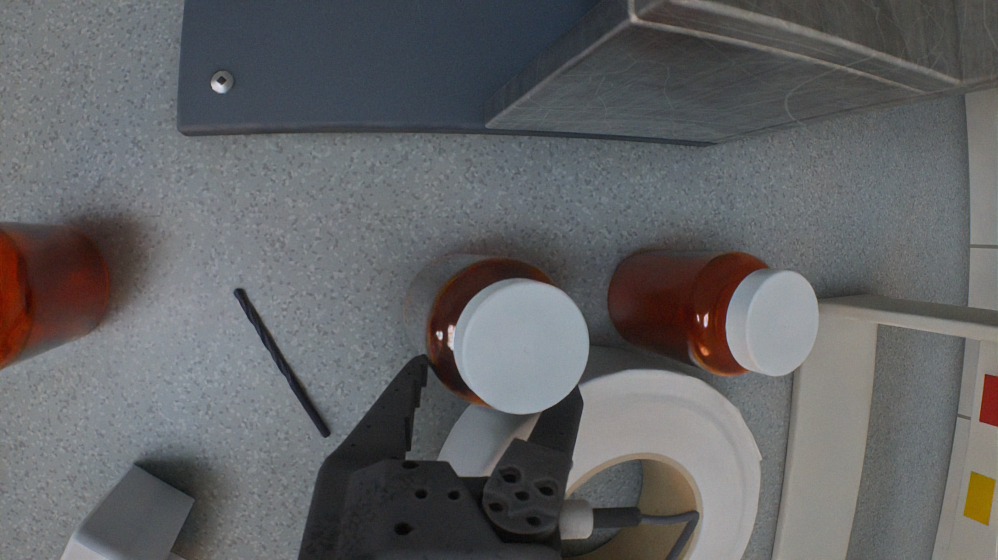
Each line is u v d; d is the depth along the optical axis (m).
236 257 0.219
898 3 0.119
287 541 0.232
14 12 0.181
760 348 0.181
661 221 0.275
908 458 0.360
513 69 0.233
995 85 0.125
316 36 0.209
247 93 0.203
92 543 0.148
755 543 0.314
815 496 0.316
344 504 0.132
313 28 0.208
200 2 0.194
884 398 0.342
